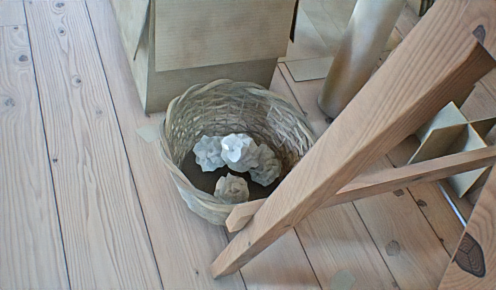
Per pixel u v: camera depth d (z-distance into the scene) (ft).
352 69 3.513
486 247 0.984
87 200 3.016
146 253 2.880
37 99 3.418
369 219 3.348
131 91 3.635
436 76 1.038
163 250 2.912
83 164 3.168
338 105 3.769
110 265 2.793
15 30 3.786
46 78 3.550
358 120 1.317
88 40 3.876
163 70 3.128
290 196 1.765
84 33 3.915
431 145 3.499
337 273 3.045
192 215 3.096
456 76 1.033
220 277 2.874
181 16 2.963
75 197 3.012
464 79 1.065
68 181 3.071
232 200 2.976
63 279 2.693
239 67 3.528
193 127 3.337
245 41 3.249
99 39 3.906
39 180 3.036
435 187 3.648
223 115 3.670
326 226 3.244
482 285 1.008
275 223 1.923
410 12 5.059
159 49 3.031
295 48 4.311
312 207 1.829
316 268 3.040
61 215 2.921
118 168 3.202
